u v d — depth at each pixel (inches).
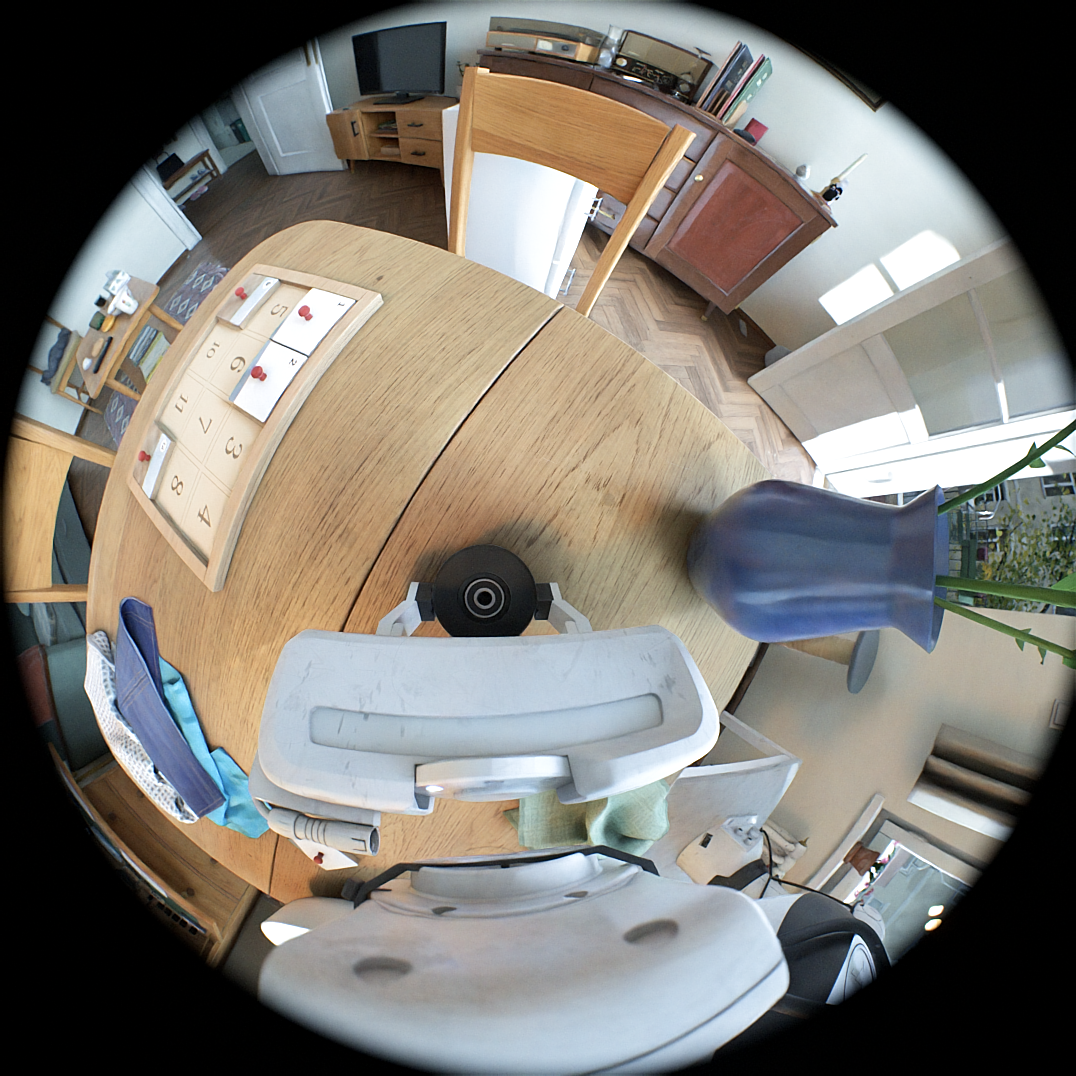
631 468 8.05
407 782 2.53
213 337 4.78
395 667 3.91
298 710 2.80
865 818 11.27
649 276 43.41
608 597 7.80
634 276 42.57
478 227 19.33
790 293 35.71
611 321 40.83
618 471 7.96
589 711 3.96
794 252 21.18
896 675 19.47
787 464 48.94
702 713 3.64
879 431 31.59
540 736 3.52
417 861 1.98
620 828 7.33
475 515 7.13
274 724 2.45
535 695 4.00
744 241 24.86
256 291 4.91
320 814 2.02
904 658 19.40
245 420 5.43
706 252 30.57
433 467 6.95
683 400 8.58
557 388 7.66
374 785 2.37
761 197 16.63
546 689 4.11
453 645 4.52
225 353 5.03
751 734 21.19
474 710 3.63
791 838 17.12
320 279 5.61
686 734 3.34
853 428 36.15
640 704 4.12
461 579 5.87
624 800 7.76
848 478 48.37
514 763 2.69
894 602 2.59
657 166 6.90
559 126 6.19
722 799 12.89
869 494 46.08
